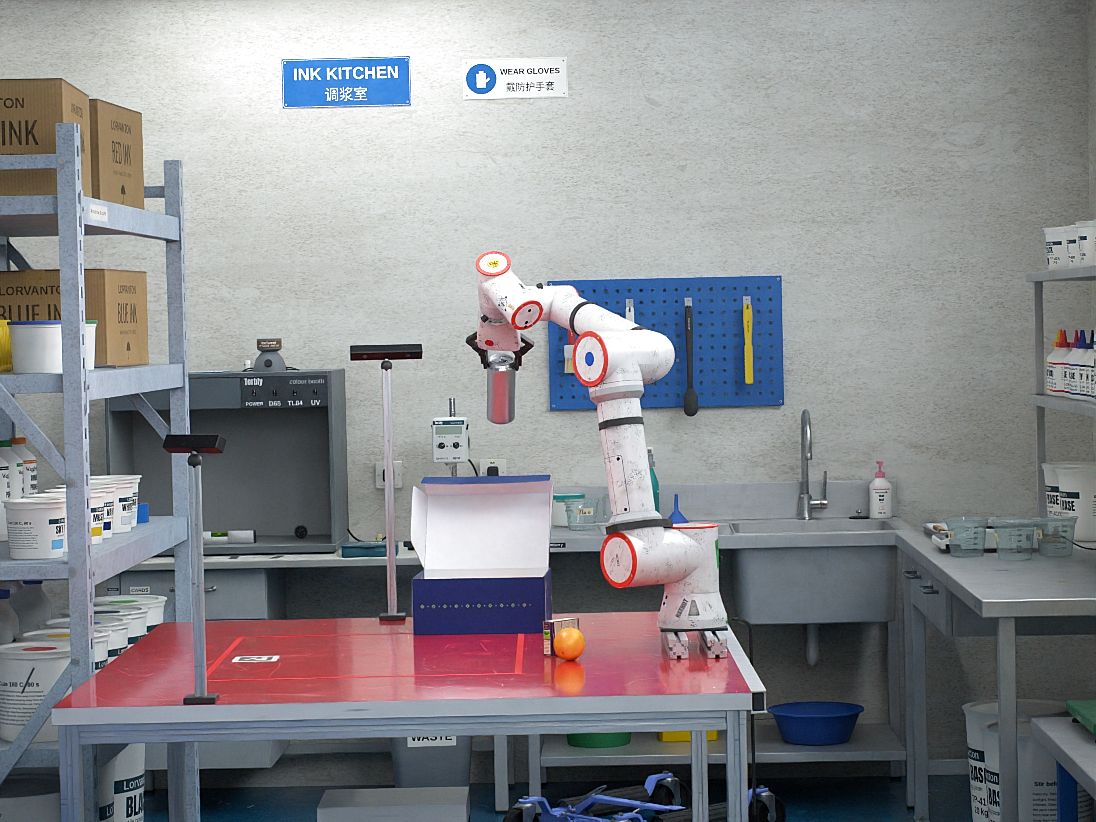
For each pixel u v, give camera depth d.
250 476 8.876
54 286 6.541
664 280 8.838
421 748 8.442
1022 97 8.807
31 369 5.894
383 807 5.661
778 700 8.897
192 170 8.888
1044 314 8.829
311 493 8.872
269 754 8.375
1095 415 6.912
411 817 5.662
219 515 8.883
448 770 8.457
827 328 8.850
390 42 8.856
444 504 6.382
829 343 8.851
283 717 5.051
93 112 6.437
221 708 5.051
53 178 5.904
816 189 8.835
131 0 8.874
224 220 8.891
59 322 5.910
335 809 5.661
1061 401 7.453
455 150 8.862
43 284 6.543
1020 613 6.118
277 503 8.876
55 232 6.861
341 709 5.051
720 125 8.836
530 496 6.377
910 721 8.271
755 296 8.832
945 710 8.883
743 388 8.843
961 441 8.851
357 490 8.910
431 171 8.867
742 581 8.324
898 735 8.812
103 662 6.214
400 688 5.217
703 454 8.875
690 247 8.853
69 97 6.008
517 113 8.853
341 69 8.860
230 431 8.872
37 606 6.778
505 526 6.340
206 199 8.890
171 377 6.925
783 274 8.848
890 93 8.818
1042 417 8.032
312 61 8.862
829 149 8.830
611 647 5.794
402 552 8.472
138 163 6.841
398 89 8.857
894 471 8.860
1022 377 8.838
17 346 5.901
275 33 8.865
